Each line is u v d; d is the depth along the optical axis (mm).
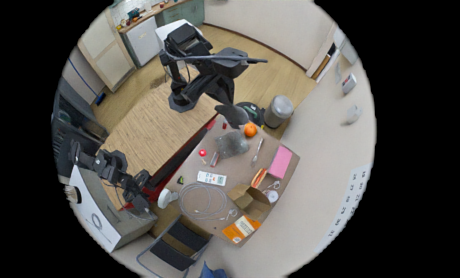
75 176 576
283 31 1679
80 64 1116
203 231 1218
